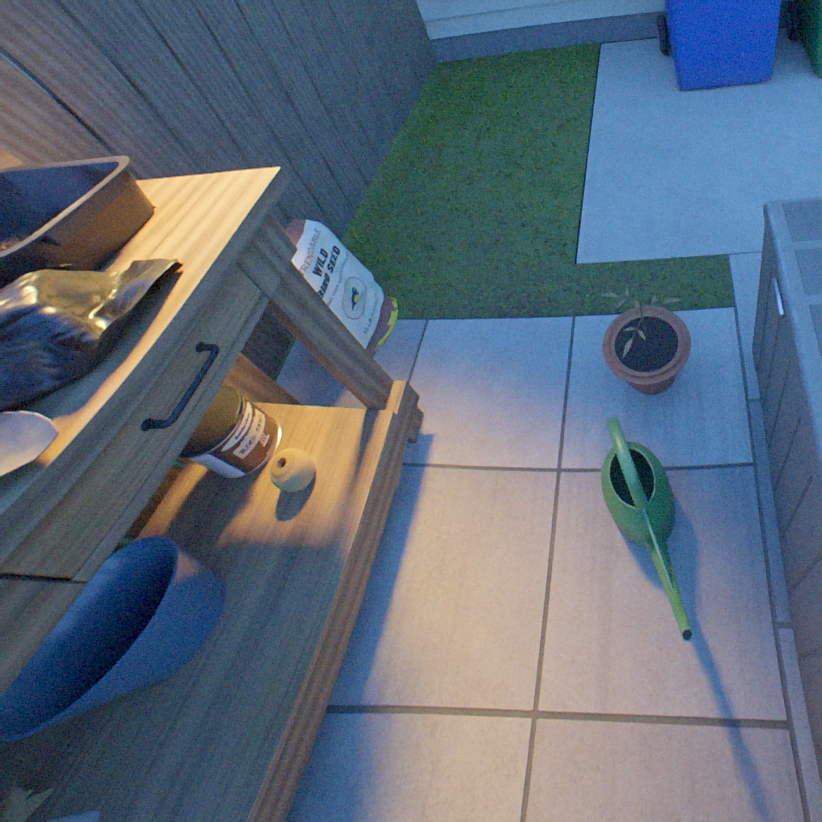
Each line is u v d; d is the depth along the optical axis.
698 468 1.182
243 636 0.836
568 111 2.413
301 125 1.724
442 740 0.851
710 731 0.818
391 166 2.270
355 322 1.485
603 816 0.770
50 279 0.571
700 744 0.809
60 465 0.476
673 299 1.223
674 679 0.873
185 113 1.242
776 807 0.756
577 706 0.861
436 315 1.626
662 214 1.853
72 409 0.511
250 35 1.490
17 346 0.505
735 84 2.408
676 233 1.777
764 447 1.195
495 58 2.919
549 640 0.939
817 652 0.693
